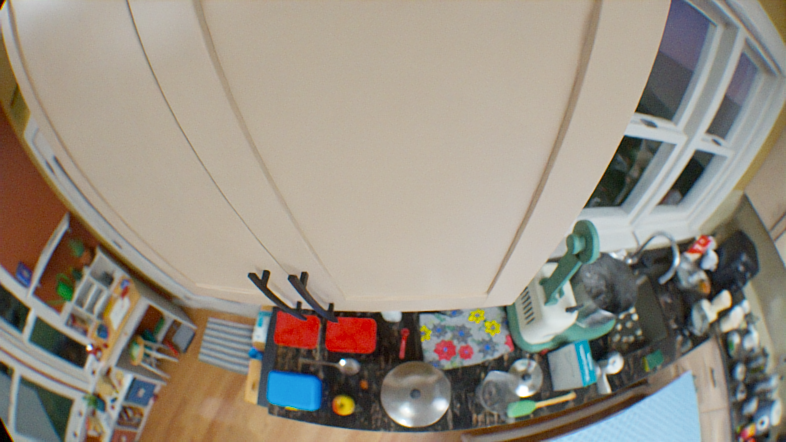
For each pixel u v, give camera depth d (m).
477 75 0.147
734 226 0.827
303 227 0.270
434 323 0.906
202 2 0.088
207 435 1.070
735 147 0.507
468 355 0.820
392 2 0.111
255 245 0.287
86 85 0.088
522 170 0.210
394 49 0.134
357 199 0.237
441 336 0.873
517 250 0.300
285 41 0.123
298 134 0.178
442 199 0.238
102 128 0.131
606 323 0.667
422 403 0.585
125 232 0.273
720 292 0.745
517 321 0.800
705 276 0.824
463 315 0.904
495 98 0.159
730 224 0.867
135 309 1.068
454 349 0.838
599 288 0.715
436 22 0.121
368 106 0.164
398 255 0.317
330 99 0.158
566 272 0.528
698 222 0.832
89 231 0.871
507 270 0.342
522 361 0.779
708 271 0.852
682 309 0.768
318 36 0.123
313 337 0.817
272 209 0.233
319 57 0.134
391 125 0.177
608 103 0.144
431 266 0.341
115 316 0.948
